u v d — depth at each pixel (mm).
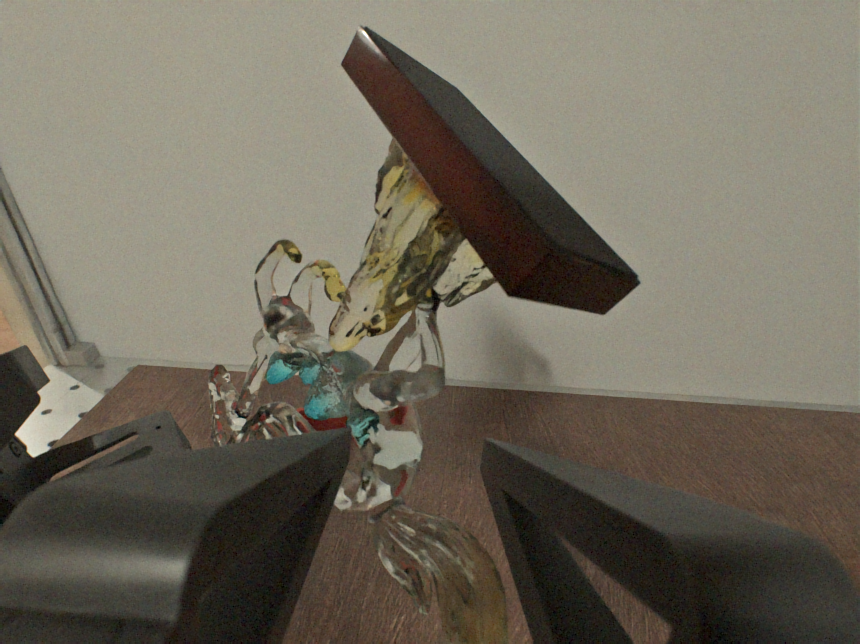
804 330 613
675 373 660
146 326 657
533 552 90
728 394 676
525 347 648
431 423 596
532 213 75
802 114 477
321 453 90
